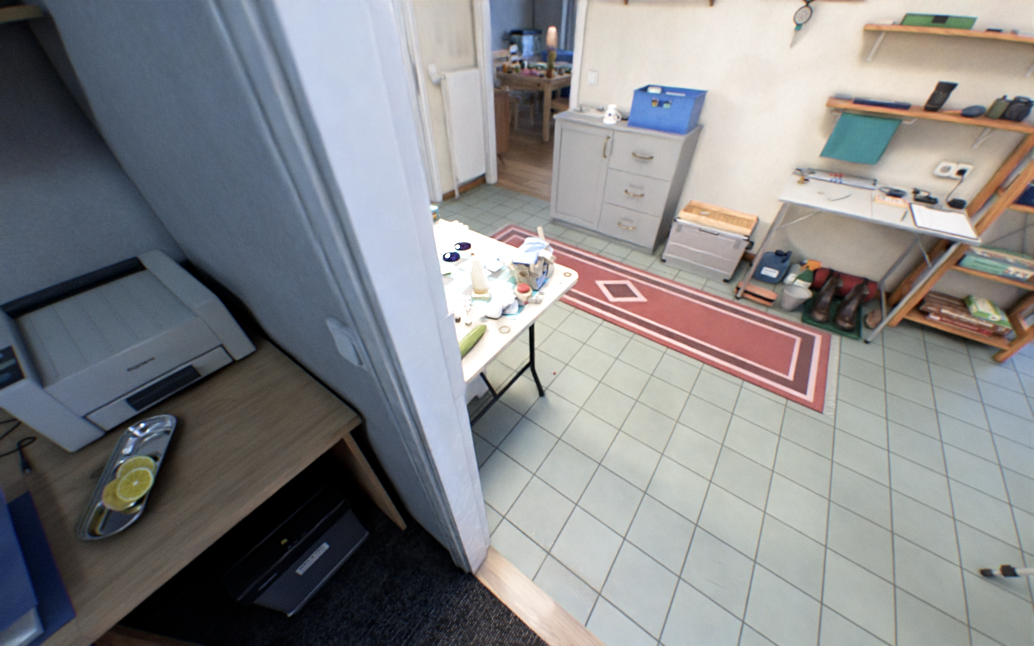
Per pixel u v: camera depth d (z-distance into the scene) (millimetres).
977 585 1201
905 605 1160
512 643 1074
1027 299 1965
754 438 1604
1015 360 1997
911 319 2113
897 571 1232
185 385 822
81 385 678
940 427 1665
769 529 1325
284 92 271
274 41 254
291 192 340
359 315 433
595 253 2788
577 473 1466
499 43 6400
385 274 392
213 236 707
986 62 1661
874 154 1920
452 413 640
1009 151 1764
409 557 1234
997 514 1376
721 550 1270
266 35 250
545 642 1077
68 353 703
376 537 1278
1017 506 1398
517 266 1131
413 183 389
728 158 2462
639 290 2422
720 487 1437
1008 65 1628
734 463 1514
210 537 620
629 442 1576
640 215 2624
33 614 508
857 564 1246
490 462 1494
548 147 4868
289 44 247
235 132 380
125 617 1095
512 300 1046
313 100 272
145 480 635
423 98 2871
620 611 1136
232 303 1034
